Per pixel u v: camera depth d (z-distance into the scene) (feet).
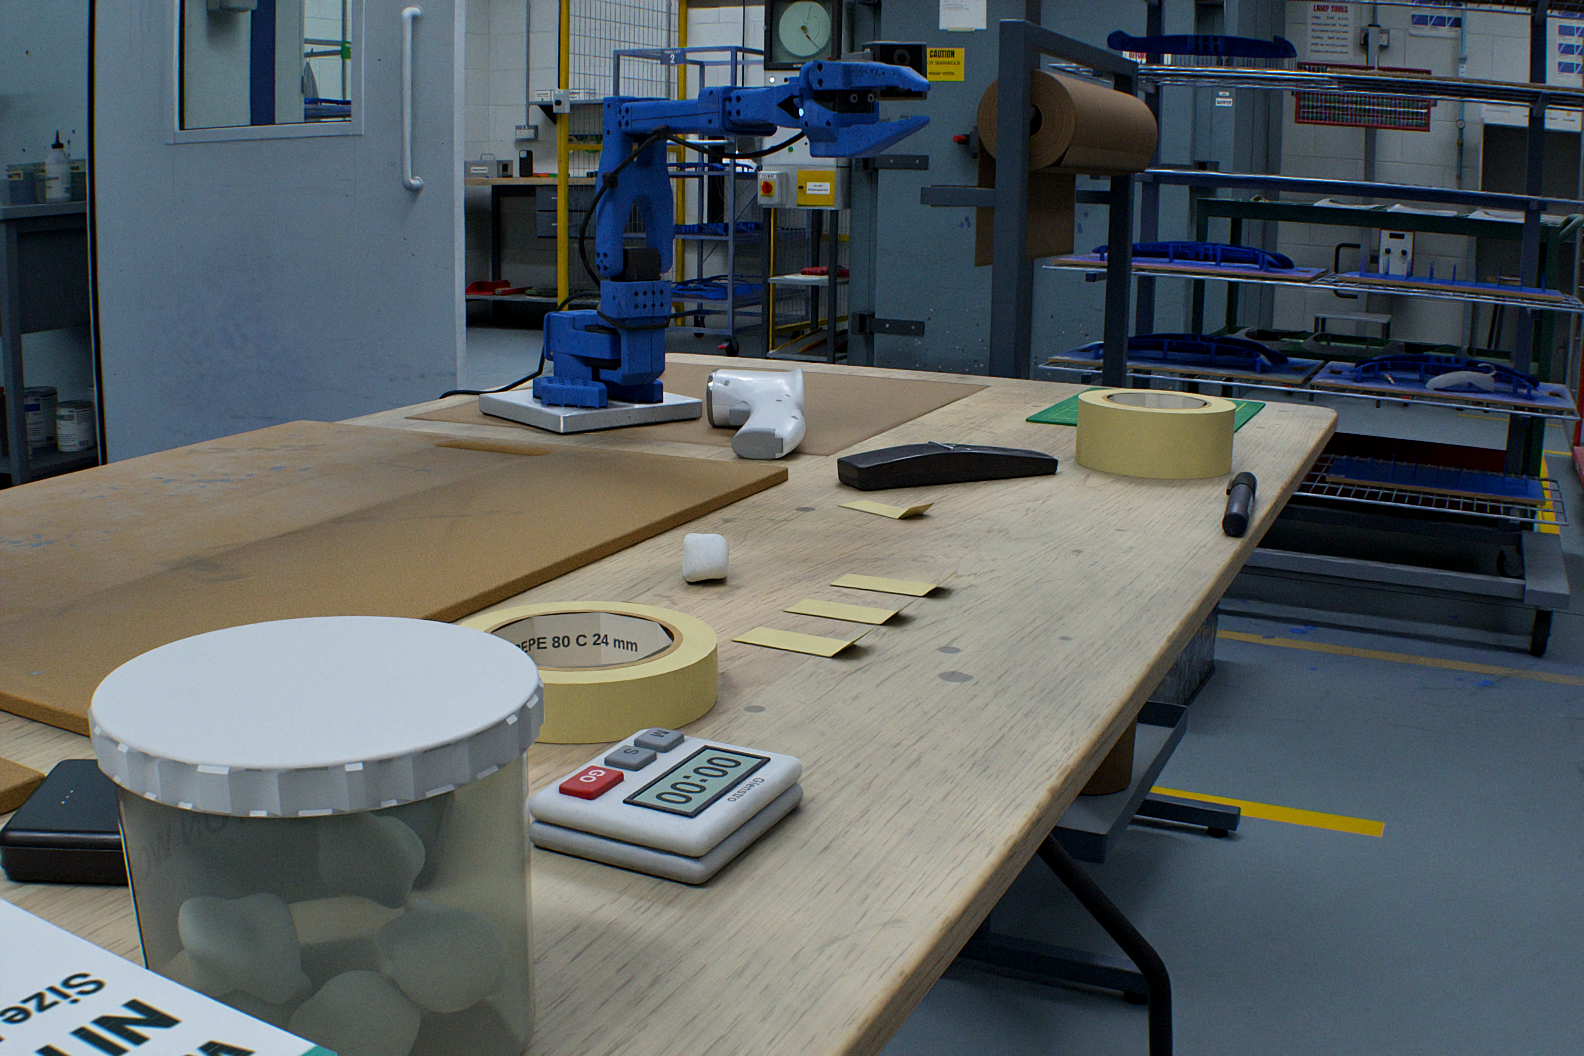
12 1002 0.797
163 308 11.021
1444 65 22.905
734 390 4.033
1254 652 10.270
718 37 28.257
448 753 1.043
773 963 1.353
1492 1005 5.666
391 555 2.628
